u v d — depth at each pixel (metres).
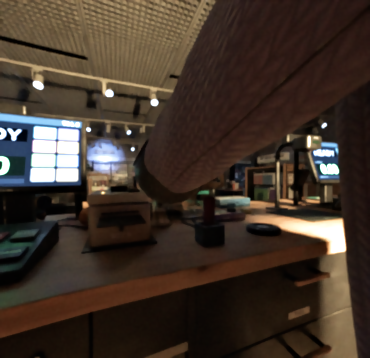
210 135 0.116
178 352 0.360
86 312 0.279
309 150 0.795
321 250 0.472
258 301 0.428
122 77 4.338
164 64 3.915
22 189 0.494
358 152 0.123
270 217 0.770
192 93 0.110
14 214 0.534
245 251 0.414
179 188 0.194
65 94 5.169
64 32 3.052
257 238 0.502
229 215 0.715
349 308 0.552
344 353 0.546
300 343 0.481
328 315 0.520
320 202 1.056
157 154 0.173
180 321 0.360
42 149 0.536
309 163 0.956
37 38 3.204
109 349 0.314
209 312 0.381
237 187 5.809
